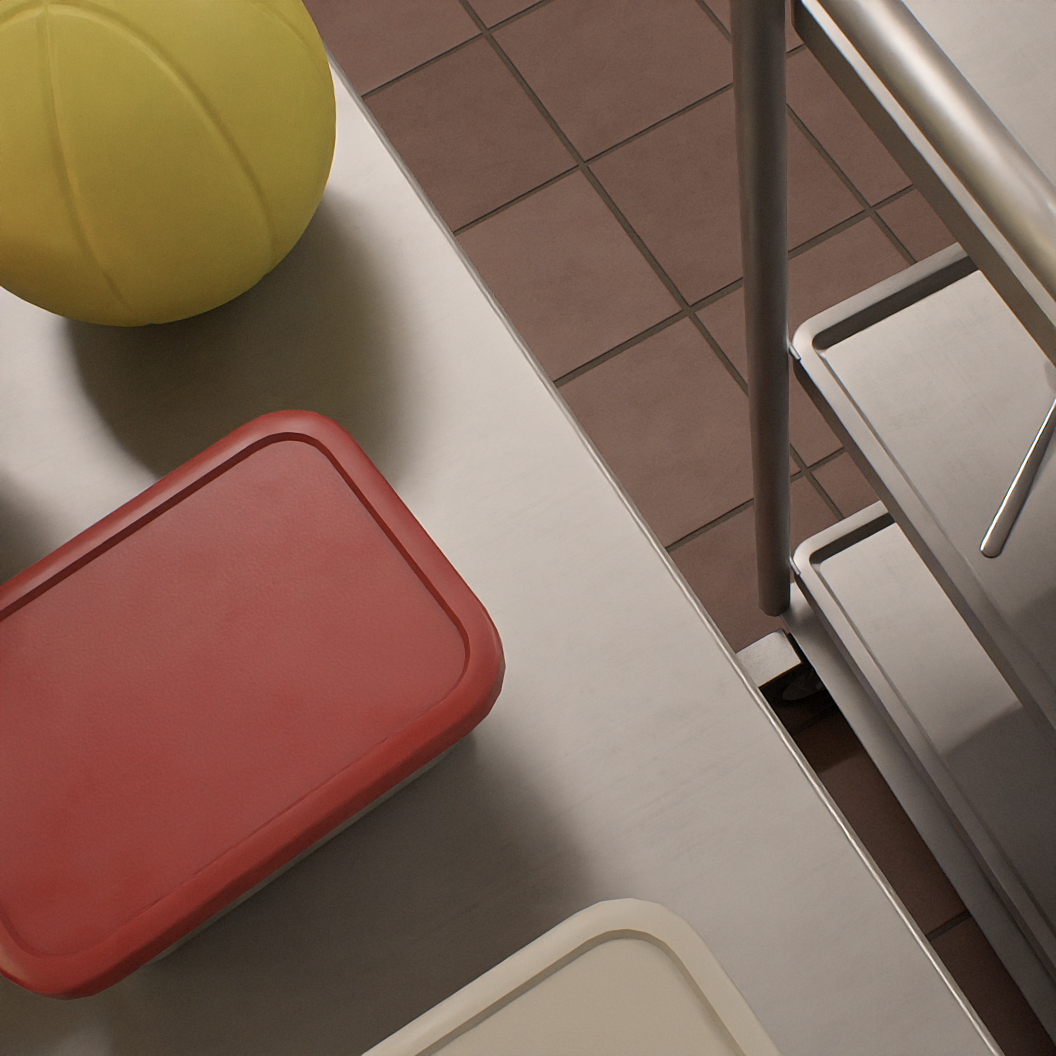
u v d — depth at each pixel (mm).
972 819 1314
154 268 645
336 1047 609
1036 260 668
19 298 752
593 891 621
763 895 614
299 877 635
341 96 776
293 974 621
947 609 1395
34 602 611
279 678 590
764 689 1502
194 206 633
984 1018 1439
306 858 638
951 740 1352
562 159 1830
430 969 617
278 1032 614
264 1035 614
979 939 1464
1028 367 1113
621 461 1681
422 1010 611
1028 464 1080
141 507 619
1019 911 1283
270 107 639
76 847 573
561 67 1878
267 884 635
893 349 1129
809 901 612
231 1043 614
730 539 1635
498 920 621
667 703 646
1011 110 807
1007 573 1059
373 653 589
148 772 581
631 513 680
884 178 1777
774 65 864
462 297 727
